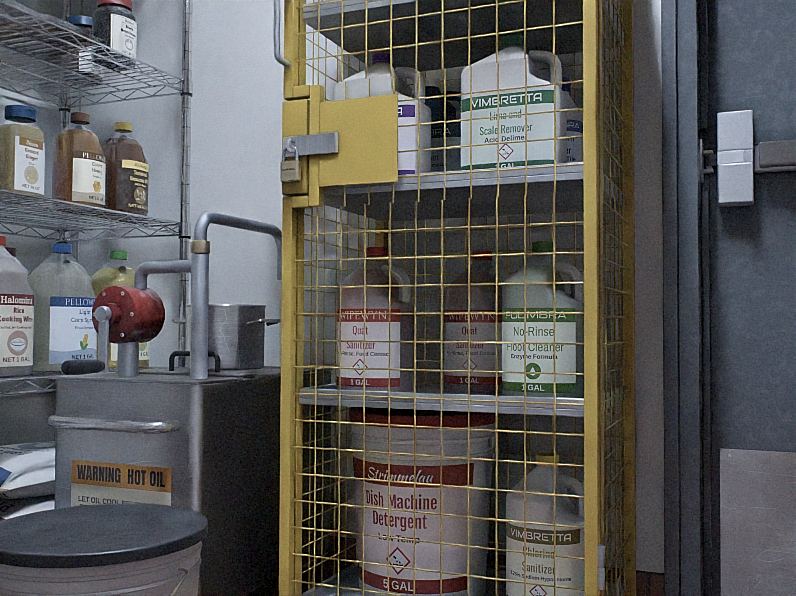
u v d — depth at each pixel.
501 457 1.907
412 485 1.589
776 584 1.815
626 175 1.775
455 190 1.537
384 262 1.991
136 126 2.344
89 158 1.968
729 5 1.891
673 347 1.758
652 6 1.809
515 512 1.543
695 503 1.744
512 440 1.898
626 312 1.766
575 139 1.691
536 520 1.517
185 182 2.209
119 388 1.601
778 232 1.837
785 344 1.825
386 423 1.601
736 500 1.852
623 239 1.720
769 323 1.838
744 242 1.863
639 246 1.803
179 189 2.280
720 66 1.895
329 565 2.067
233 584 1.631
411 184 1.537
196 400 1.538
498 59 1.537
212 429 1.573
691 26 1.777
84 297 1.931
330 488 2.073
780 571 1.813
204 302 1.627
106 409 1.611
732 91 1.883
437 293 1.980
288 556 1.575
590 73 1.384
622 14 1.735
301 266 1.626
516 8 1.579
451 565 1.602
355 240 2.068
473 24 1.663
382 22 1.548
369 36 1.735
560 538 1.506
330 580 1.718
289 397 1.585
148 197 2.320
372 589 1.638
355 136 1.549
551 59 1.536
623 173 1.777
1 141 1.780
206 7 2.265
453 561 1.604
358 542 1.686
